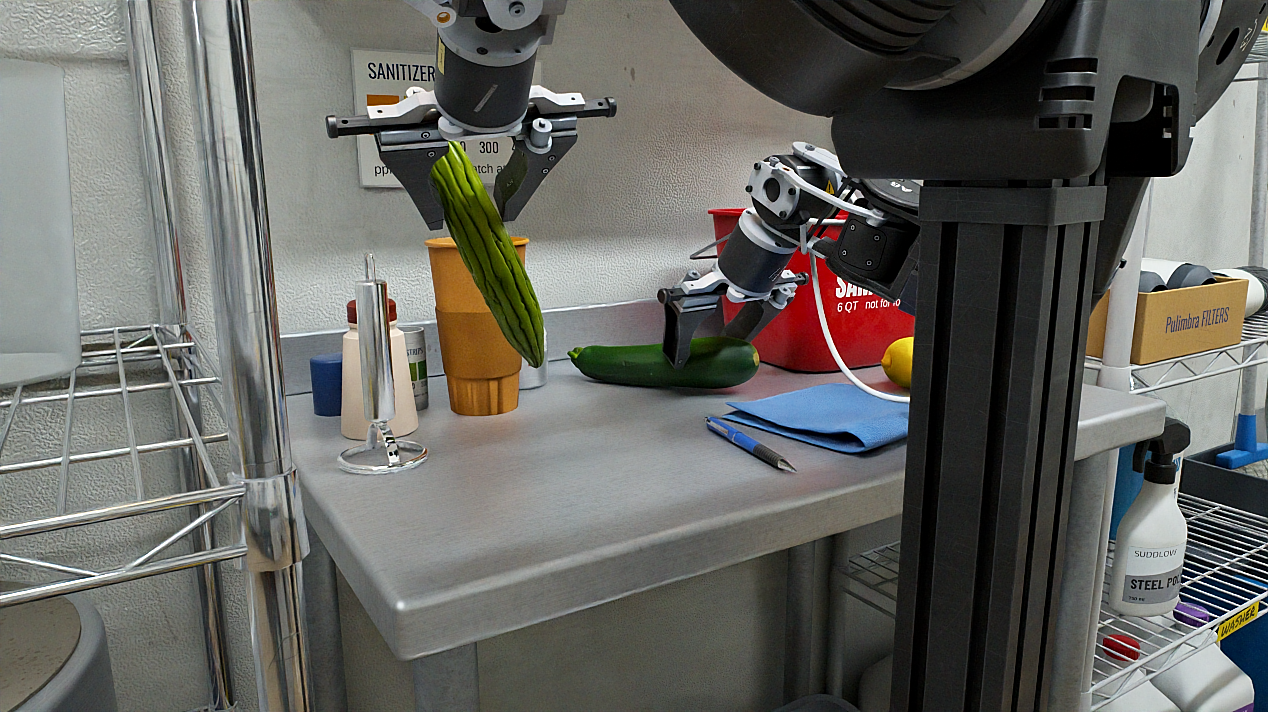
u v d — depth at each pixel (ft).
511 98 1.618
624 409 2.541
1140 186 1.712
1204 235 5.631
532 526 1.703
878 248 2.187
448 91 1.607
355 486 1.926
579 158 3.157
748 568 3.983
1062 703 2.842
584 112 1.821
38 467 1.332
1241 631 5.224
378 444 2.179
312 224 2.711
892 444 2.200
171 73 2.438
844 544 4.126
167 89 2.440
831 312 2.902
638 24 3.186
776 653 4.186
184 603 2.711
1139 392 2.955
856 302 2.941
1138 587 3.623
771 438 2.256
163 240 2.414
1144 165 1.392
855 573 4.297
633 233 3.336
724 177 3.515
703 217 3.496
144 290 2.499
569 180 3.152
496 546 1.612
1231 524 4.855
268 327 1.178
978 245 1.296
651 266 3.406
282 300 2.704
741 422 2.379
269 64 2.565
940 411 1.416
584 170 3.177
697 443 2.218
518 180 1.913
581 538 1.646
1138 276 2.818
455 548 1.605
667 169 3.365
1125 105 1.299
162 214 2.400
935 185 1.332
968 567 1.388
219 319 1.159
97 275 2.431
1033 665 1.452
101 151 2.383
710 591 3.884
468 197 1.916
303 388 2.735
